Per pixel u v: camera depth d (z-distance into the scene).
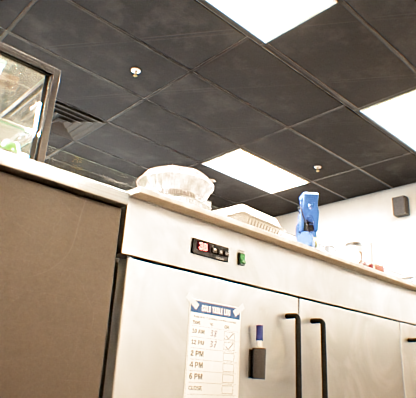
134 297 1.070
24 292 0.911
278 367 1.337
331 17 3.217
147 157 5.439
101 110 4.521
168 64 3.799
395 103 4.116
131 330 1.047
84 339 0.971
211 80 3.972
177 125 4.710
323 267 1.588
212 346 1.190
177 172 1.285
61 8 3.279
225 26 3.355
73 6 3.255
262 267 1.383
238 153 5.188
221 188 6.194
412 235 5.531
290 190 6.127
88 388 0.955
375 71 3.736
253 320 1.310
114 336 1.038
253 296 1.331
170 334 1.114
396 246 5.634
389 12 3.145
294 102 4.211
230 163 5.438
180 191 1.302
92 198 1.061
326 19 3.237
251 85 4.007
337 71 3.763
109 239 1.062
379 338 1.727
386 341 1.756
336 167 5.409
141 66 3.843
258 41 3.483
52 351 0.922
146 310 1.084
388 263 5.648
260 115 4.447
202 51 3.625
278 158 5.277
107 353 1.052
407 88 3.922
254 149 5.106
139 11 3.264
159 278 1.128
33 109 1.459
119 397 0.993
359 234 6.029
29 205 0.954
